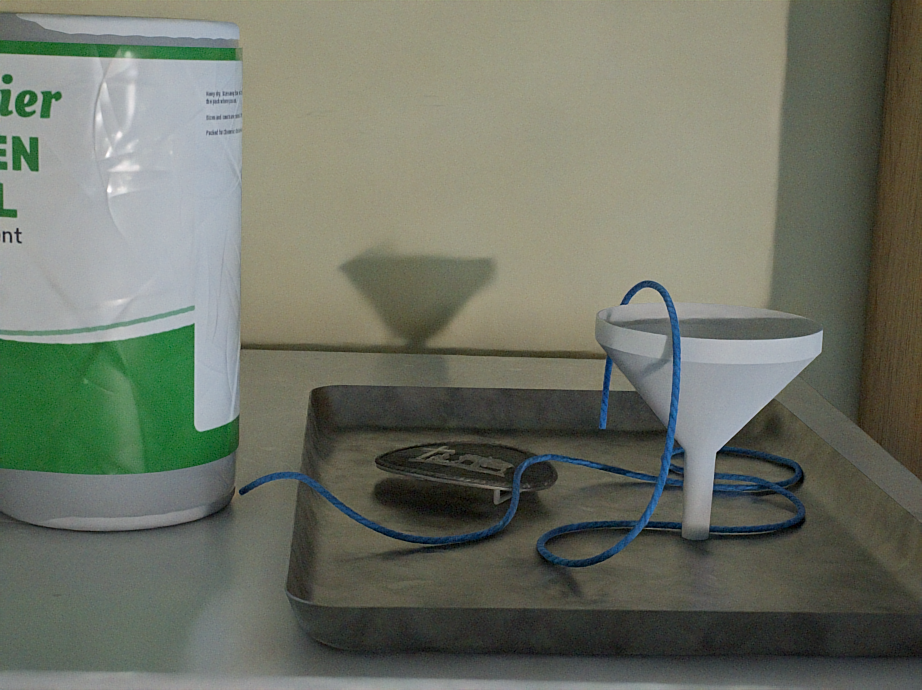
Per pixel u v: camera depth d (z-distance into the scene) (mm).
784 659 607
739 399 708
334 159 1183
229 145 736
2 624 615
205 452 746
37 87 694
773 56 1178
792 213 1199
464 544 729
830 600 671
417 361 1147
